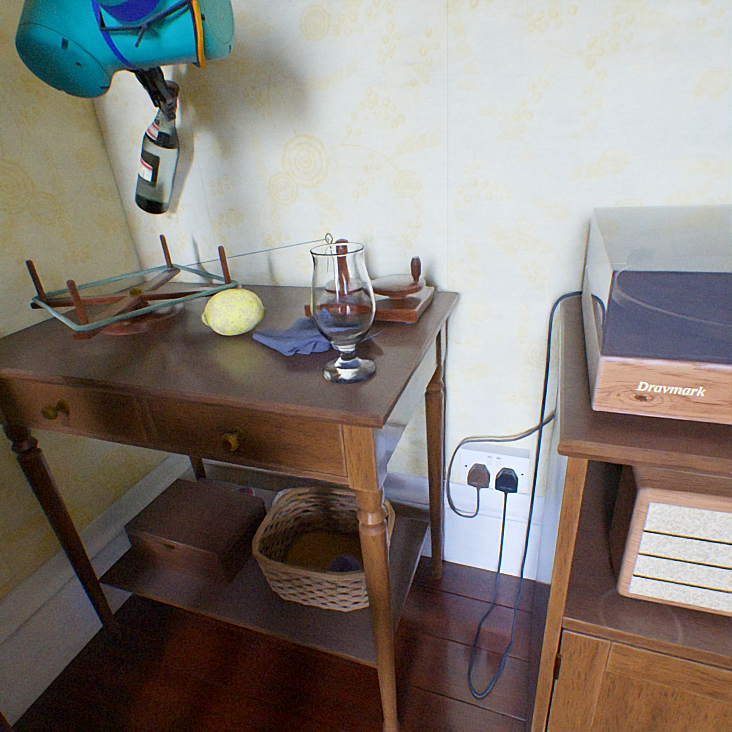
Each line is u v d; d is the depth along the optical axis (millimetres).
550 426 1007
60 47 548
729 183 728
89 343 796
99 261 1077
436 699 948
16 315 919
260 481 1355
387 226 934
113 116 1027
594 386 477
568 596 611
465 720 911
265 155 953
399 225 925
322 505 1083
